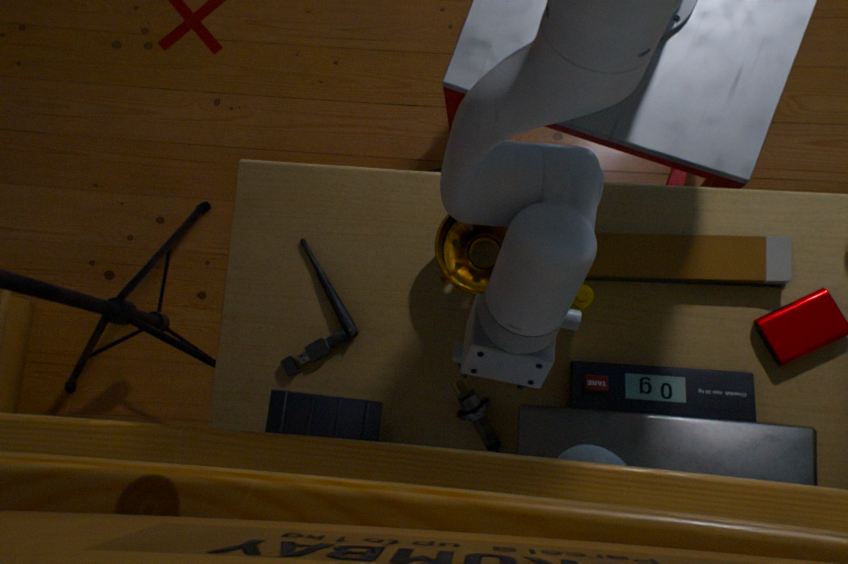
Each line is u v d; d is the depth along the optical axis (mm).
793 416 1012
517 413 1035
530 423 993
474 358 870
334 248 1077
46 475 279
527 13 1142
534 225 751
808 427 974
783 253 1014
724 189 1052
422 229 1072
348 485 273
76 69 2080
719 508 593
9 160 2062
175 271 2000
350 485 273
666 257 1026
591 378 1010
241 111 2039
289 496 272
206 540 227
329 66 2038
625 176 1953
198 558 200
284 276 1077
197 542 223
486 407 1005
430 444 1037
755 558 253
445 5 2036
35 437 633
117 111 2060
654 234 1031
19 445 633
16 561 192
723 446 975
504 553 228
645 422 984
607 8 615
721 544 261
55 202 2042
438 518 268
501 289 789
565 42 652
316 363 1060
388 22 2041
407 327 1058
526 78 699
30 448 633
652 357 1032
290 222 1086
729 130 1102
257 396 1060
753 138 1099
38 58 2090
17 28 2103
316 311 1068
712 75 1113
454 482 608
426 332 1055
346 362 1057
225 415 1060
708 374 1008
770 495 592
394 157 1998
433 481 609
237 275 1082
